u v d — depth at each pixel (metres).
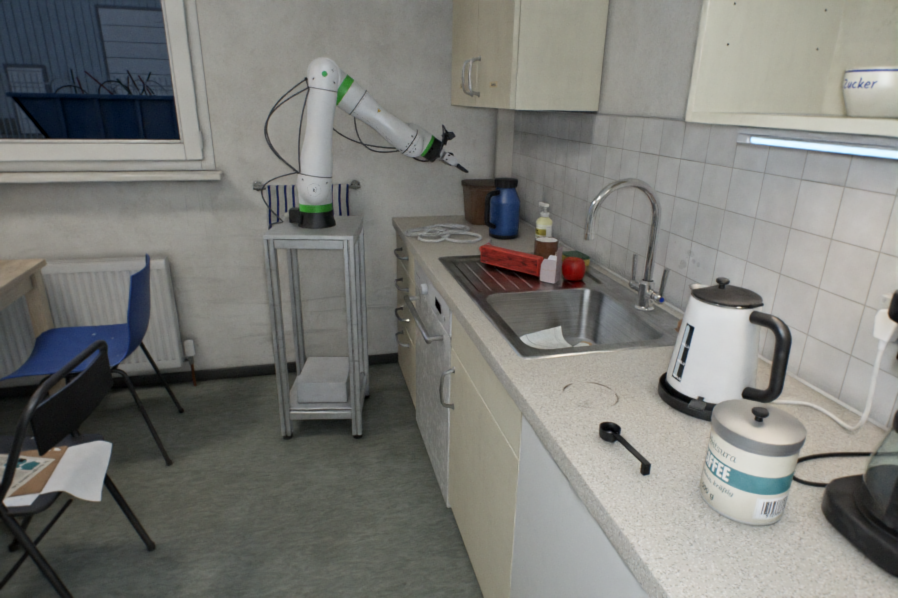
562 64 1.846
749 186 1.279
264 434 2.552
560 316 1.730
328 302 3.055
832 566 0.705
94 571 1.806
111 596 1.718
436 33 2.741
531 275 1.857
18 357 2.670
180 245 2.772
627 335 1.556
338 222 2.449
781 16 0.994
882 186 0.983
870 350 1.024
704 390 1.019
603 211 1.922
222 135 2.657
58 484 1.508
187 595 1.728
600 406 1.063
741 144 1.295
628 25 1.721
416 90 2.805
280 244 2.218
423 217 2.701
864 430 1.003
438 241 2.242
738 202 1.315
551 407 1.056
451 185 3.009
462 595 1.748
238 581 1.781
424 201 3.002
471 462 1.595
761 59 1.012
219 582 1.776
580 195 2.077
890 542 0.691
